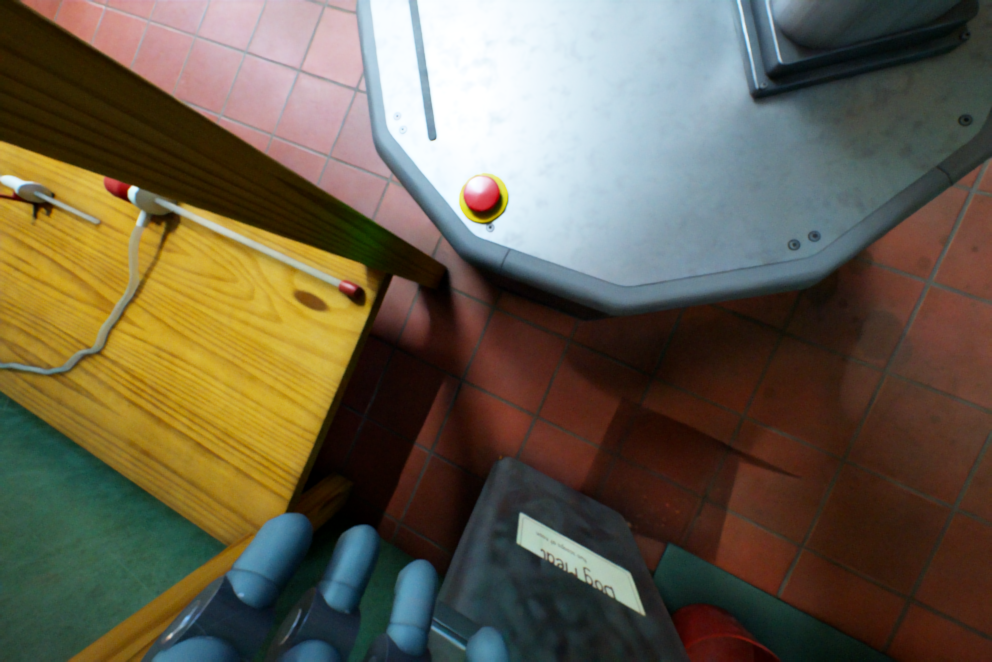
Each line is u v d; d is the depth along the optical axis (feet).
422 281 1.484
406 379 1.727
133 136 0.416
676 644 0.879
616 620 0.870
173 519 1.367
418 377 1.716
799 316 1.426
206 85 2.032
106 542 1.192
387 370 1.747
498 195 0.779
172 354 1.356
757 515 1.423
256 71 1.971
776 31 0.659
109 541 1.198
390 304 1.760
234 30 2.012
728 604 1.414
